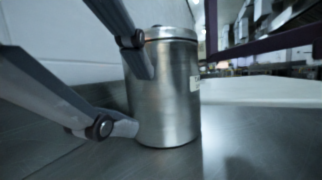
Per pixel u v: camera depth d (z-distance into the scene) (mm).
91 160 142
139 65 82
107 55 257
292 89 407
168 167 120
